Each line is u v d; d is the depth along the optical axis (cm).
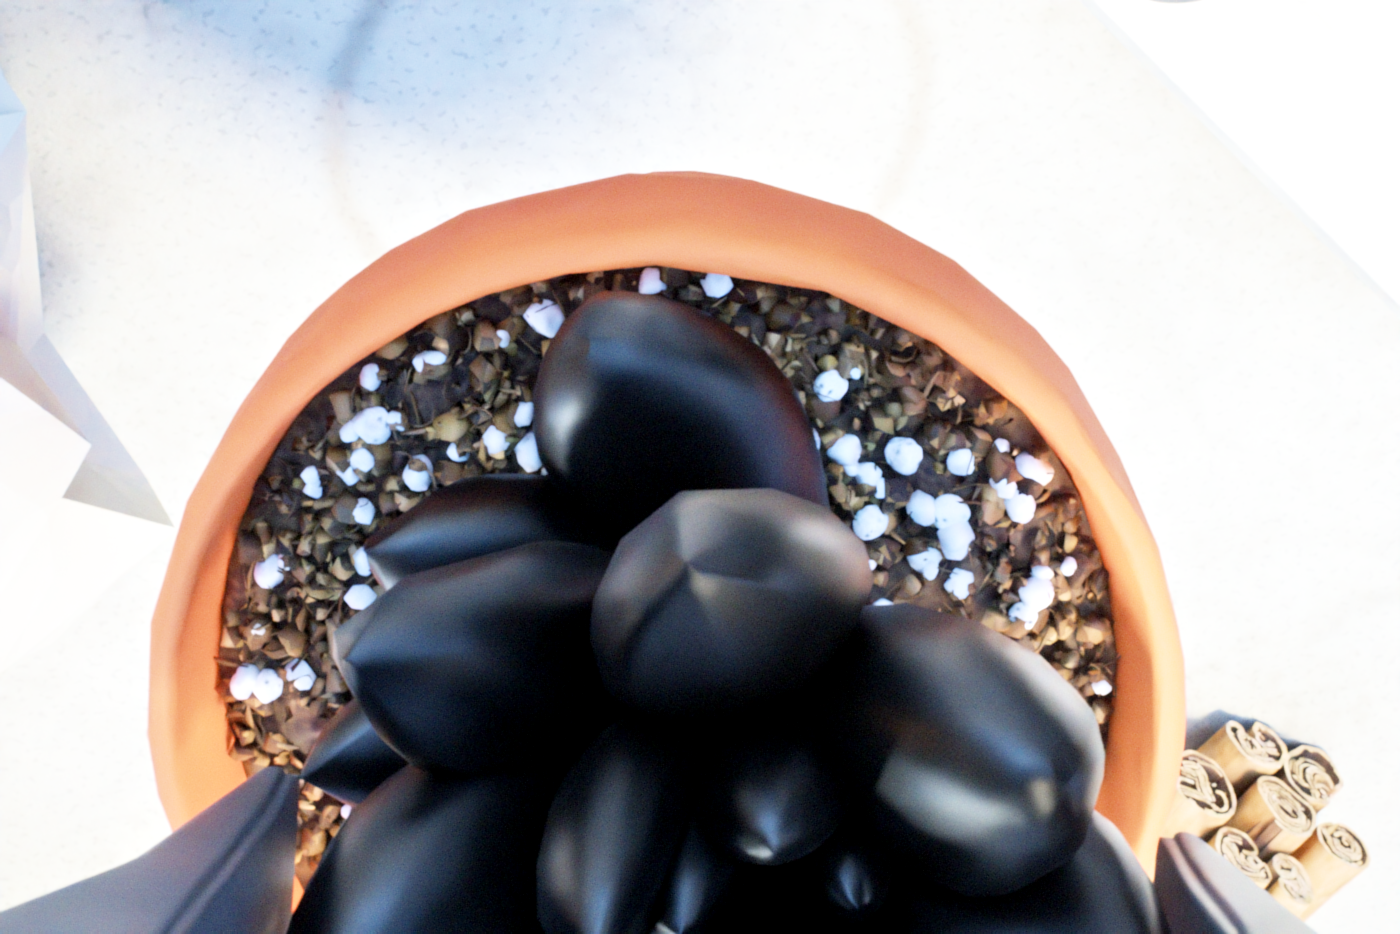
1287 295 38.0
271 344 36.1
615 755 21.0
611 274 24.1
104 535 30.7
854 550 20.8
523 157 34.8
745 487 23.1
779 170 35.4
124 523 30.8
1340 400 39.3
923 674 20.6
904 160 35.6
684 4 33.7
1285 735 43.8
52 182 34.0
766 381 22.8
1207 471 39.9
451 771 21.7
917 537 24.8
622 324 22.4
